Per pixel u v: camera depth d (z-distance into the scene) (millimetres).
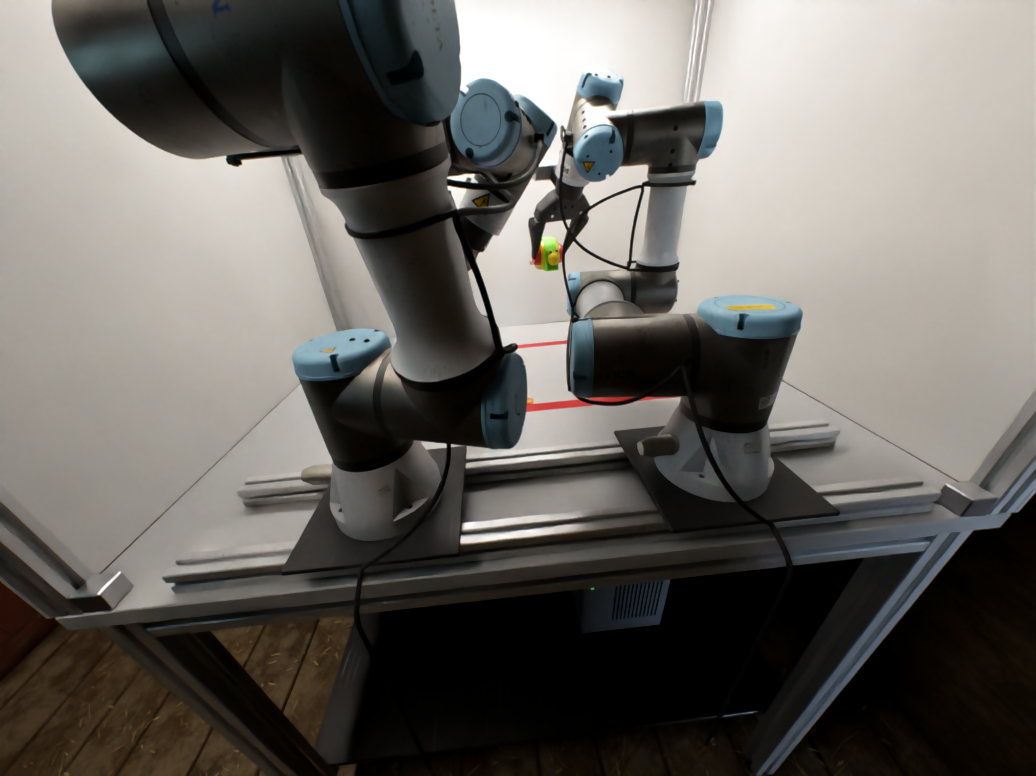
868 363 520
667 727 901
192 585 367
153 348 489
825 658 592
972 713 749
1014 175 360
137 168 491
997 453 372
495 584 410
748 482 370
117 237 455
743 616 1121
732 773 822
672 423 417
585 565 376
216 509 480
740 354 324
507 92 288
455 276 222
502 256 1018
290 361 808
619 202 972
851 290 535
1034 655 649
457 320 238
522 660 856
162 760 916
